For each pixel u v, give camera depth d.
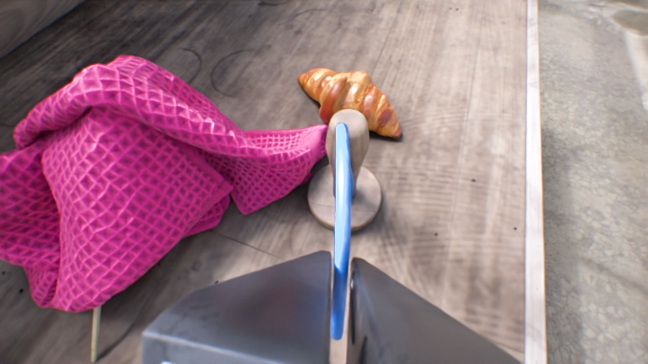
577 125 1.275
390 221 0.256
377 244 0.246
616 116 1.291
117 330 0.221
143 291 0.235
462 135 0.303
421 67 0.363
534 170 0.278
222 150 0.191
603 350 0.840
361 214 0.242
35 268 0.200
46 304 0.215
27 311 0.232
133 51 0.411
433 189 0.271
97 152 0.163
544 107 1.340
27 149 0.186
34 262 0.199
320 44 0.398
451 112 0.321
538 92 0.332
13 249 0.196
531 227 0.249
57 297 0.184
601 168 1.156
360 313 0.058
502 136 0.300
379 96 0.282
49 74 0.393
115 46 0.420
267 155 0.204
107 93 0.149
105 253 0.175
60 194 0.174
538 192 0.266
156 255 0.195
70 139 0.171
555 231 1.031
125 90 0.154
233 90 0.358
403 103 0.332
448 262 0.236
